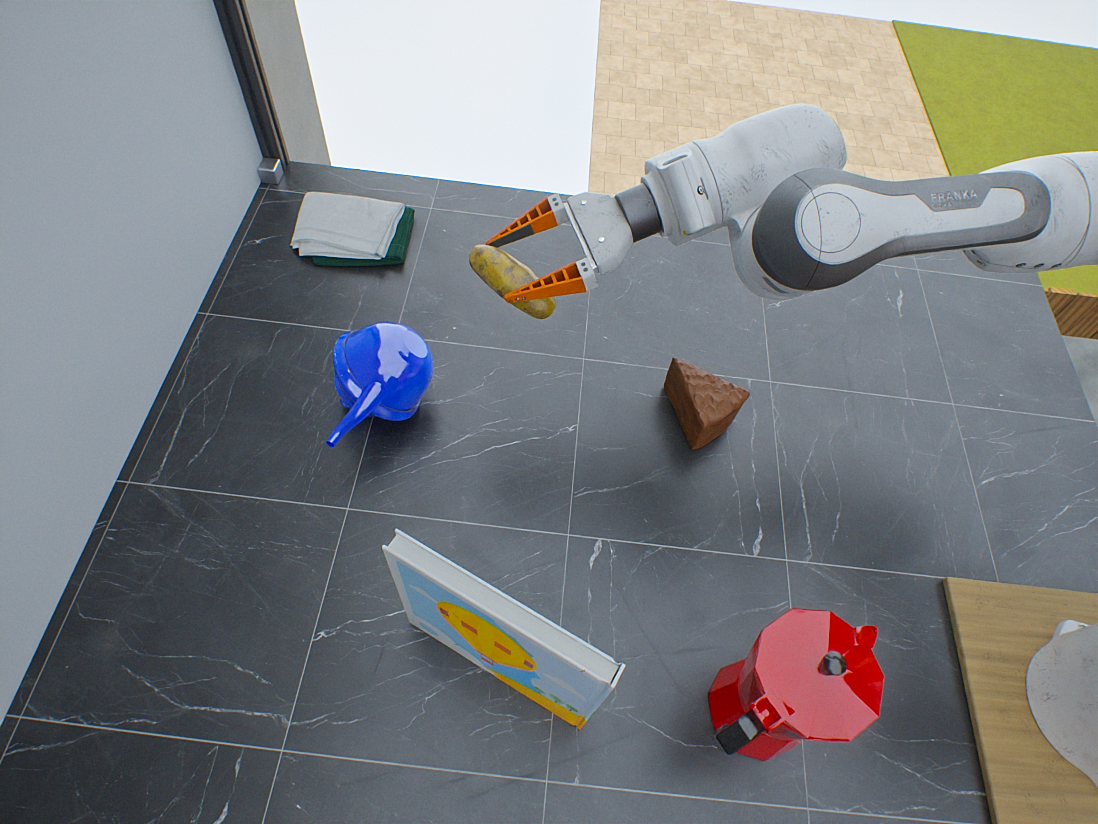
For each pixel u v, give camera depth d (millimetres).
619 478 861
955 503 878
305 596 754
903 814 683
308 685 706
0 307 606
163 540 775
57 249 667
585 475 860
